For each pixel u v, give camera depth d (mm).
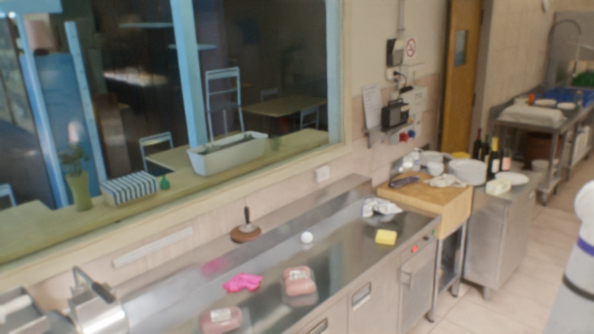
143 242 2065
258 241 2390
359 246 2473
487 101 4810
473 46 4462
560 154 4910
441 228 2846
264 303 2033
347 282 2161
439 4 3620
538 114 4678
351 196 2957
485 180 3286
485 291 3319
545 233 4252
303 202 2759
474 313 3219
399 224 2696
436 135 4065
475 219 3176
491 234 3123
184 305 2039
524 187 3142
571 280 1012
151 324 1924
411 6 3320
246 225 2407
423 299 2922
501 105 5100
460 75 4383
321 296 2066
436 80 3844
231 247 2279
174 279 2034
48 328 1310
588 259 971
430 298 3013
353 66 2958
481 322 3127
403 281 2641
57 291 1817
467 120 4746
